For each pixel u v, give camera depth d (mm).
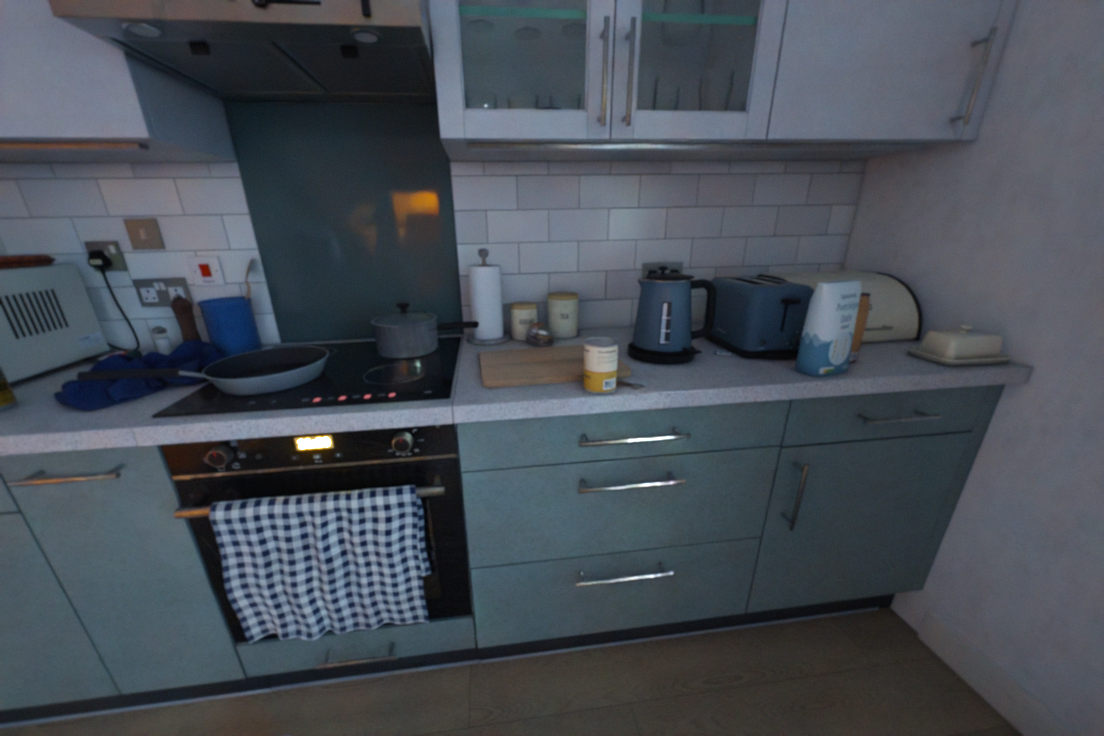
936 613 1238
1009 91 997
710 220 1371
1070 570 940
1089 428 897
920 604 1284
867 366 1009
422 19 737
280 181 1186
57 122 827
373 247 1276
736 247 1413
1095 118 862
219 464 832
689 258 1406
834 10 926
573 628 1142
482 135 926
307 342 1340
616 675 1192
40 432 757
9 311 986
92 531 869
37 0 763
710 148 1042
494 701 1132
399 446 867
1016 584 1041
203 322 1287
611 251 1366
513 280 1359
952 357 1000
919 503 1140
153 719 1108
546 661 1234
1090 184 874
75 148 885
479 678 1192
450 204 1261
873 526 1149
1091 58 862
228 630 1006
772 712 1094
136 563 907
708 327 1096
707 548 1101
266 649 1037
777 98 974
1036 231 964
